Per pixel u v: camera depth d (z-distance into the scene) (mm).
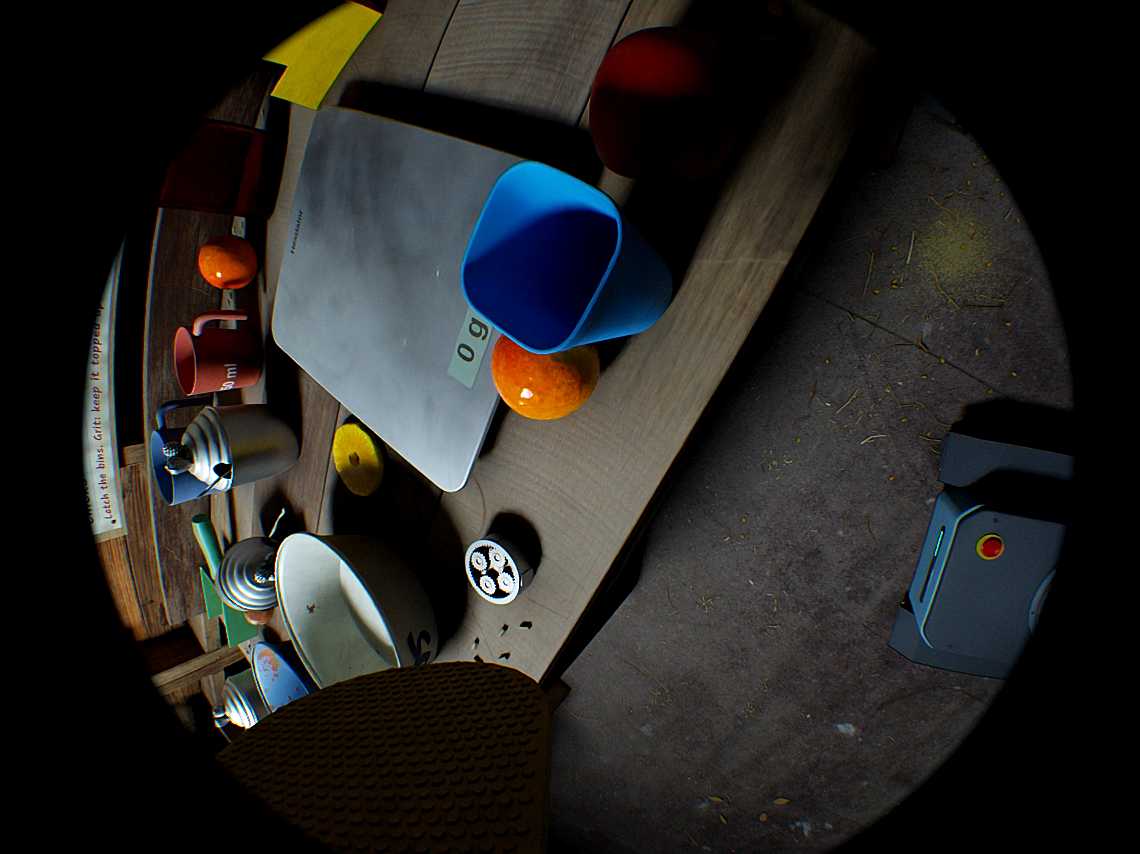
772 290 211
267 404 439
